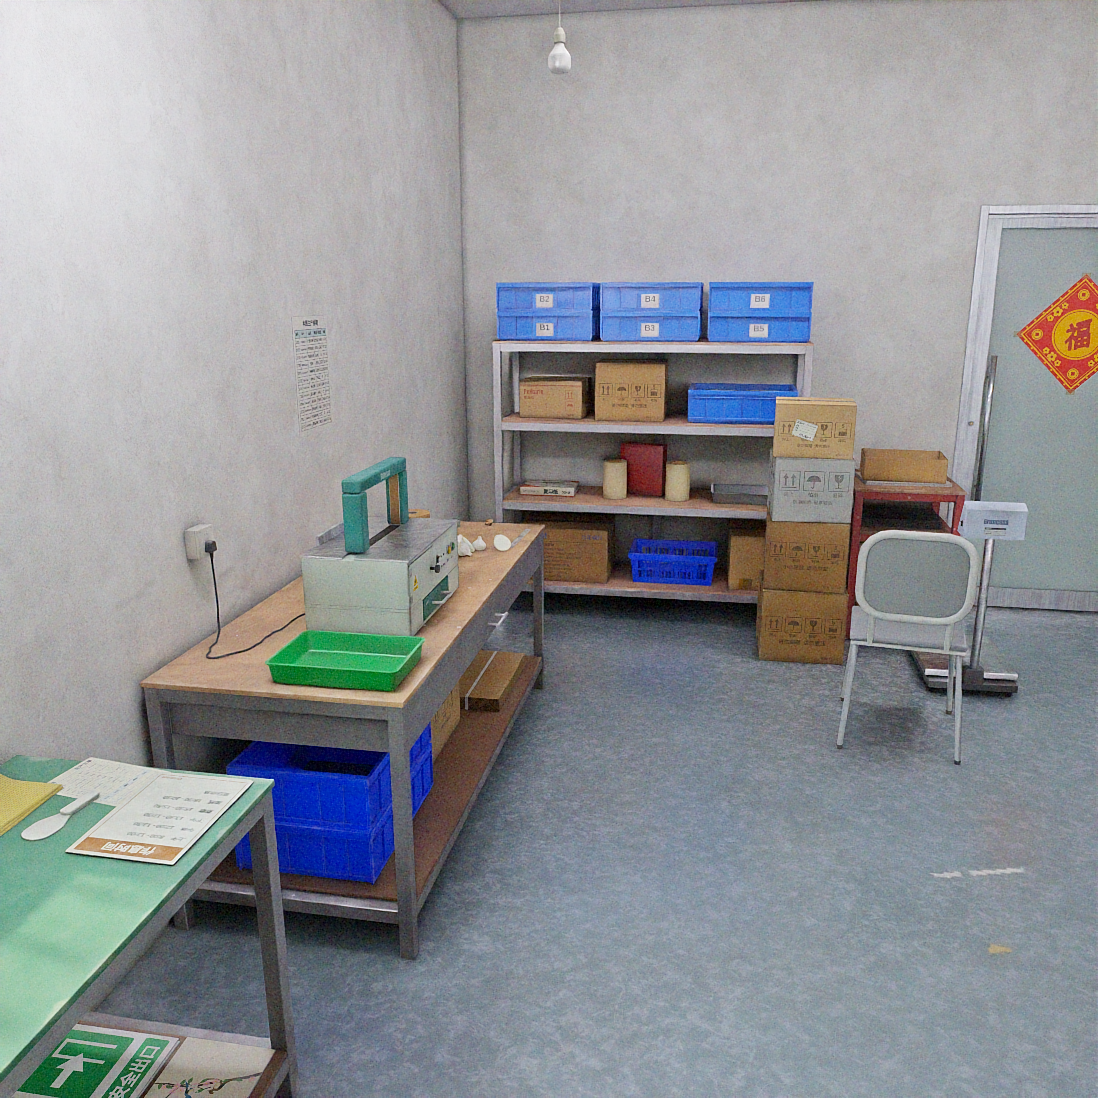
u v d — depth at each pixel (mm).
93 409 2265
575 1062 2210
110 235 2295
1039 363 5052
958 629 3750
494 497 5674
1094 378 5022
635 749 3738
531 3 4737
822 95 4797
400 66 4207
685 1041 2272
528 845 3088
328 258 3553
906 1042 2264
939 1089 2128
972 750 3720
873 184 4864
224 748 2957
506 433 5558
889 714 4042
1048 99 4623
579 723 3966
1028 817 3240
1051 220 4846
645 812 3283
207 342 2751
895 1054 2228
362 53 3776
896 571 3515
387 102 4073
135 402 2427
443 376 5077
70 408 2184
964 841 3100
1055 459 5164
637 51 4896
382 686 2401
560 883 2888
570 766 3605
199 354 2713
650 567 5481
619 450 5465
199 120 2651
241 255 2919
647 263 5166
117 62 2286
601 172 5084
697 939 2634
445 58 4846
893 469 4780
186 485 2679
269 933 1984
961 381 5038
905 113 4752
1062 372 5042
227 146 2805
